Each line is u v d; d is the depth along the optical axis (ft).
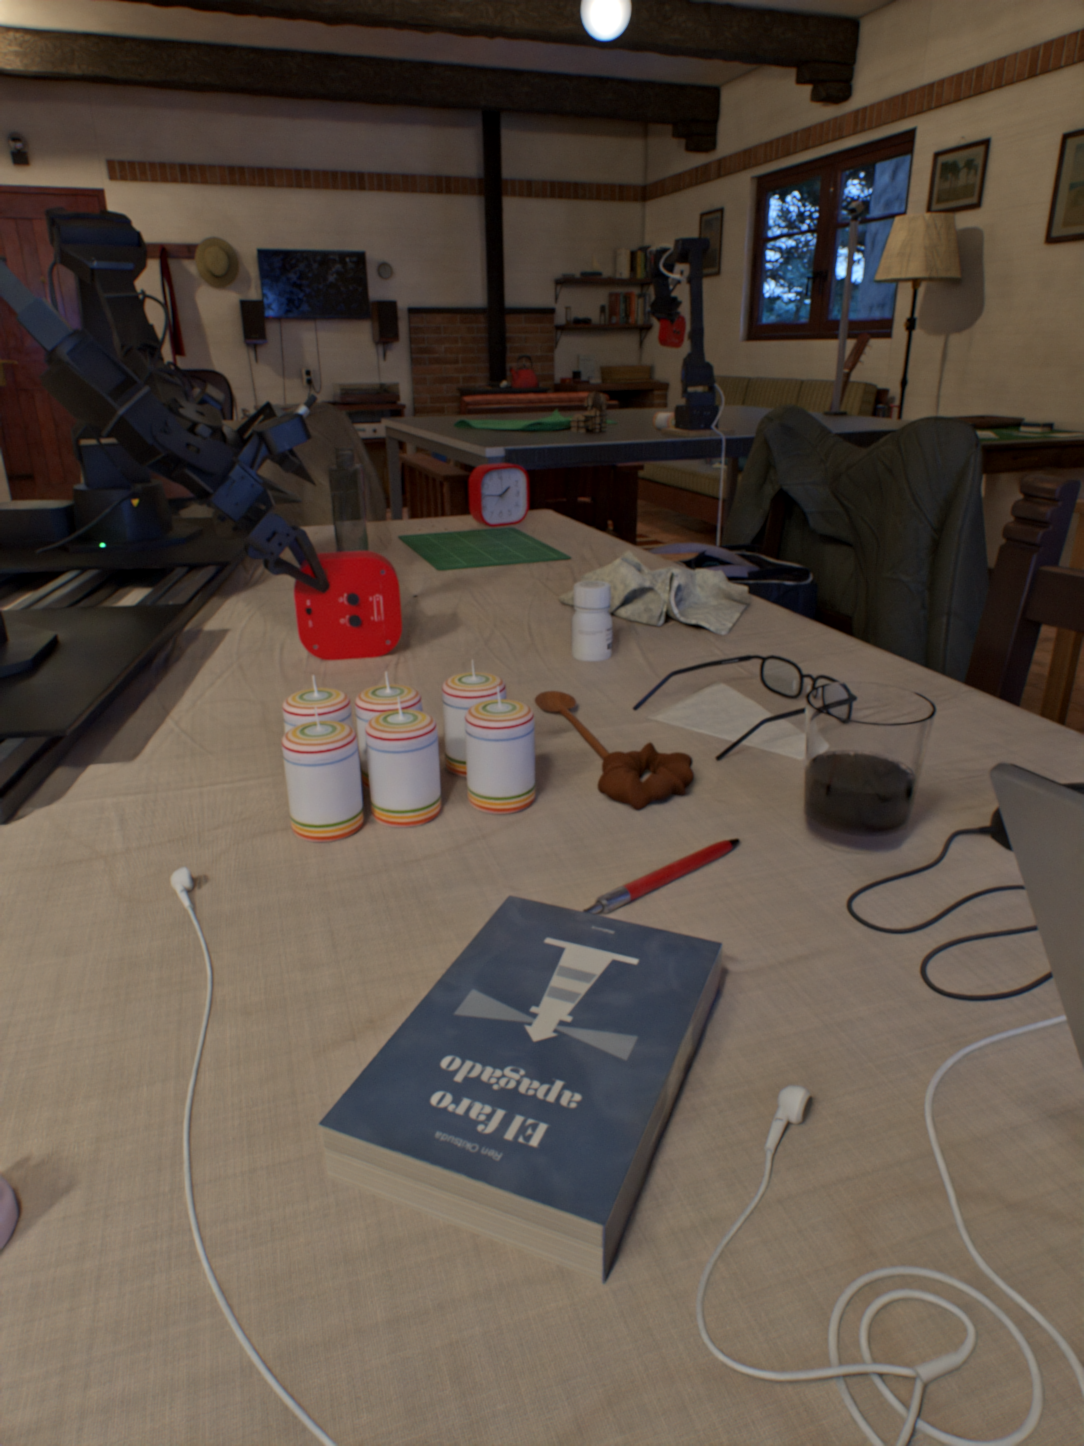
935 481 4.794
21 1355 1.034
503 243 21.597
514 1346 1.037
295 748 2.024
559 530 5.663
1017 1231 1.164
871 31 15.497
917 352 15.497
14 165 18.960
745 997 1.588
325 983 1.636
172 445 2.840
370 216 21.457
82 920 1.826
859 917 1.793
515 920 1.641
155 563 4.142
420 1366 1.018
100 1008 1.580
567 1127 1.204
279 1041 1.500
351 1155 1.216
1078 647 7.053
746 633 3.596
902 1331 1.048
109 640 3.037
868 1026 1.517
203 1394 0.993
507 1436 0.951
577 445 8.205
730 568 5.036
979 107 13.704
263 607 4.044
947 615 4.879
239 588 4.374
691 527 19.651
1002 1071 1.420
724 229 20.290
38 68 15.858
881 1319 1.061
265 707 2.908
